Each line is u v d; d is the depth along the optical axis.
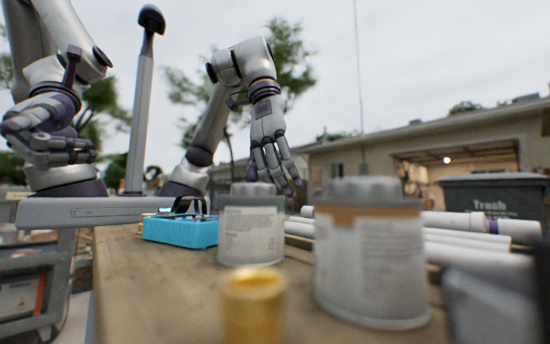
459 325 0.077
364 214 0.123
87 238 3.249
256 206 0.211
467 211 1.754
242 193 0.223
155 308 0.133
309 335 0.109
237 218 0.210
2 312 1.090
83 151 0.324
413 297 0.117
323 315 0.127
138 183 0.753
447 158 7.057
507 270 0.083
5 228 3.351
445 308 0.090
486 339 0.067
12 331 1.043
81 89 0.431
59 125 0.363
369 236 0.121
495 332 0.065
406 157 6.997
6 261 1.049
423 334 0.111
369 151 7.489
